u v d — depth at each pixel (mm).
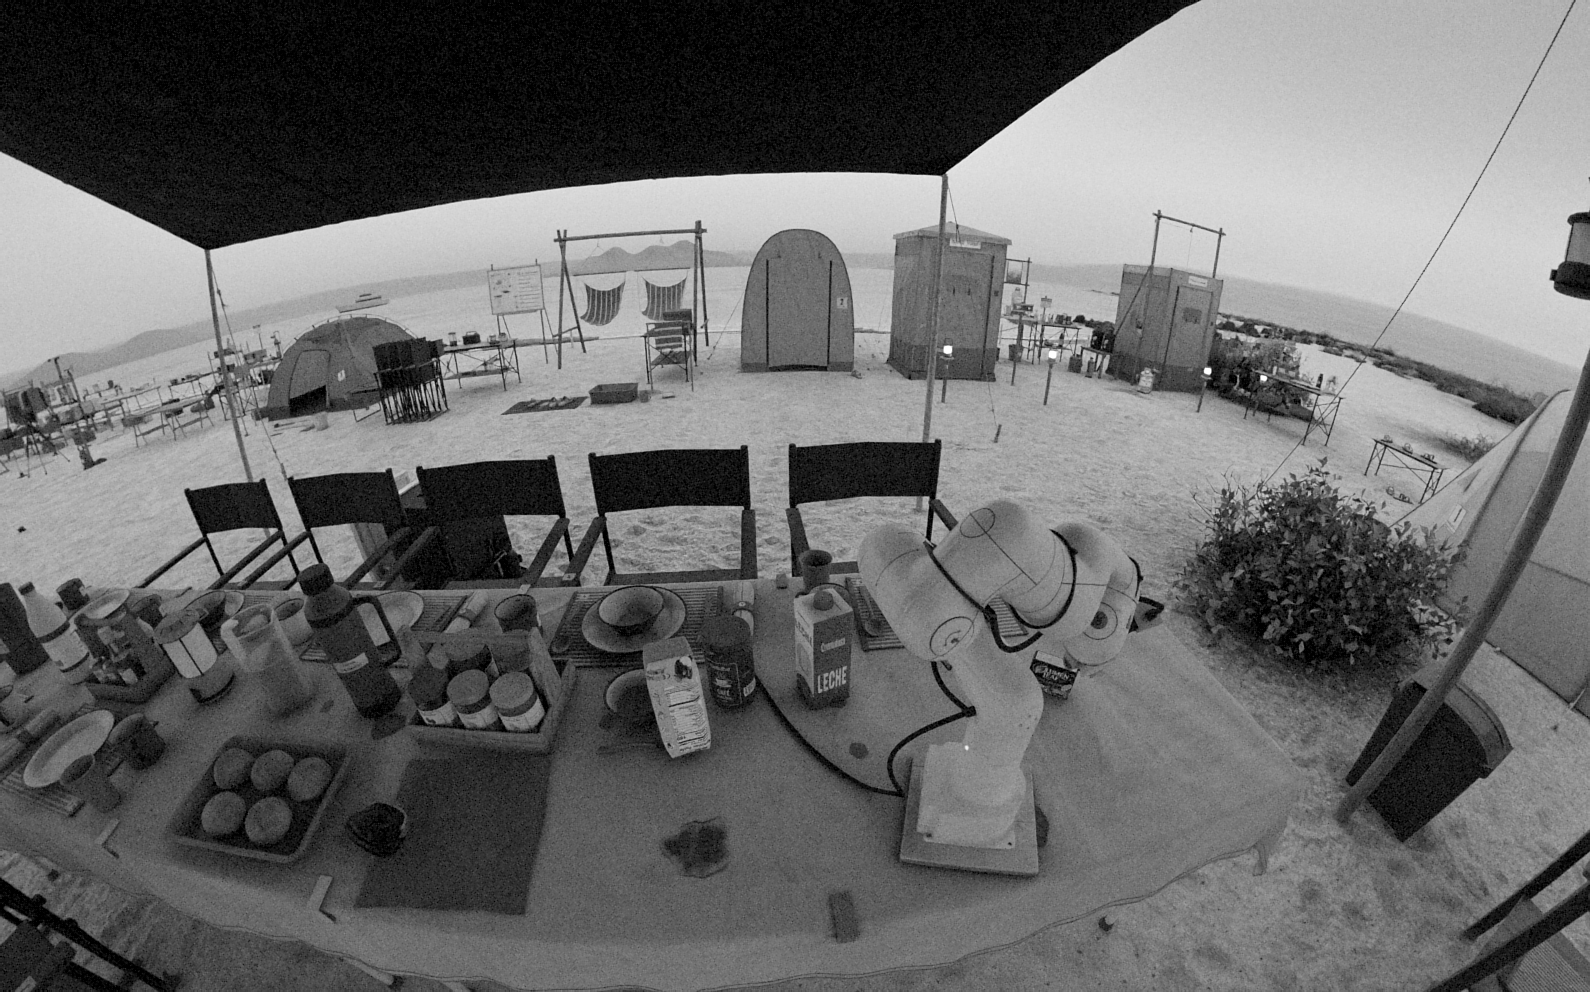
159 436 4789
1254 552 2490
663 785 705
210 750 530
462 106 1109
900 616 441
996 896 569
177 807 397
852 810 691
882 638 1046
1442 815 1078
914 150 2154
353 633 663
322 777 546
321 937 444
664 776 720
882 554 498
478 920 464
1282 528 2286
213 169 941
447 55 891
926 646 430
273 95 756
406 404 4683
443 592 1075
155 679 585
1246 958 882
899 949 589
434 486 1467
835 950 566
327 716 684
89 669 532
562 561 2518
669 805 674
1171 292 6772
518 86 1105
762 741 800
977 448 4353
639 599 1076
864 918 543
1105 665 623
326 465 3633
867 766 765
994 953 1007
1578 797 899
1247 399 7730
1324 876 1030
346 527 2658
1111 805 684
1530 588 1636
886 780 742
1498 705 1447
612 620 1022
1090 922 1056
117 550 1983
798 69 1305
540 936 468
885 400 5677
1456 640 1922
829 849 632
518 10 823
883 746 802
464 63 943
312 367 5871
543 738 709
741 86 1351
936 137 2014
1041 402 6051
